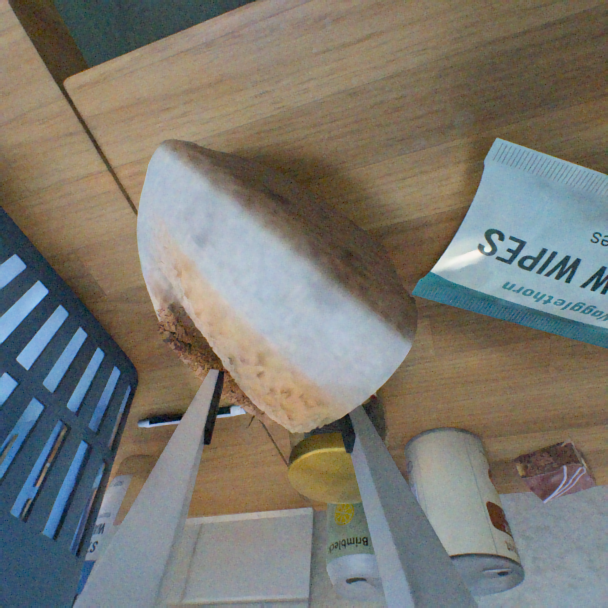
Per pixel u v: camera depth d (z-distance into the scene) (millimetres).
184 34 190
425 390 332
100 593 64
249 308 104
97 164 231
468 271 229
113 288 286
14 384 353
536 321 259
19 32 193
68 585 220
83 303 296
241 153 222
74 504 237
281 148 219
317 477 250
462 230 222
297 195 162
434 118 206
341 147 217
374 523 94
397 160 219
